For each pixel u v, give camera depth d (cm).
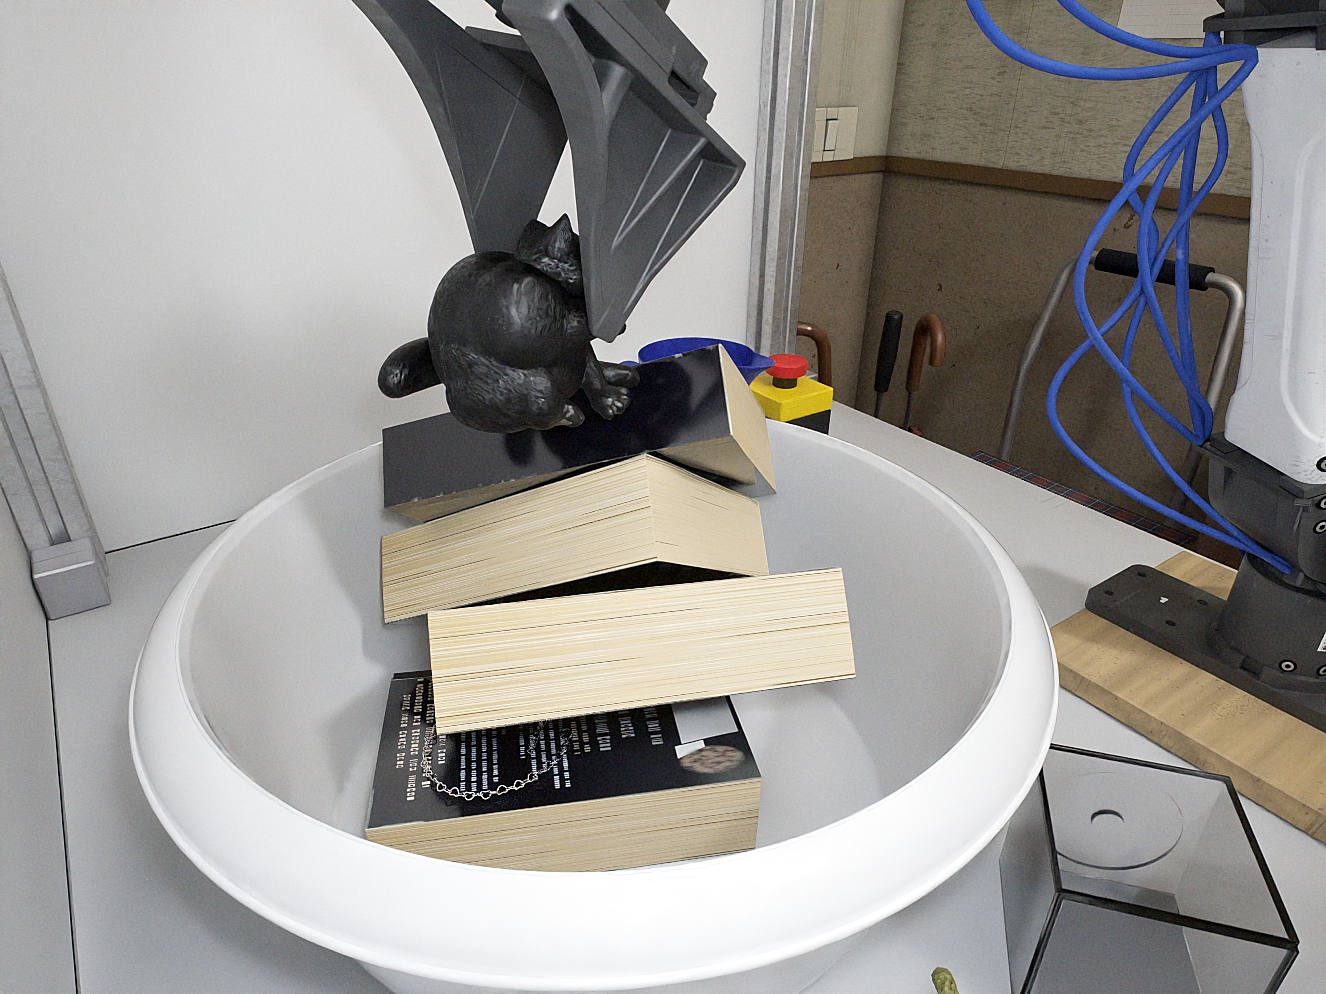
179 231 58.3
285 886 22.9
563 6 21.8
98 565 56.9
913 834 24.1
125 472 62.3
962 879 38.9
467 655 32.4
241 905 37.5
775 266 85.8
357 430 71.3
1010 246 131.2
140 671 30.7
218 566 36.1
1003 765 26.6
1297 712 45.9
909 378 133.5
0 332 51.6
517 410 31.8
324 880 22.6
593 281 29.4
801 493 49.8
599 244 28.6
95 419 59.8
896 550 44.7
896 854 23.6
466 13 63.4
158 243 57.9
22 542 56.6
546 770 37.5
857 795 42.9
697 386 36.4
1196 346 113.2
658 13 26.6
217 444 65.2
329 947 22.3
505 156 33.0
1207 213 107.9
